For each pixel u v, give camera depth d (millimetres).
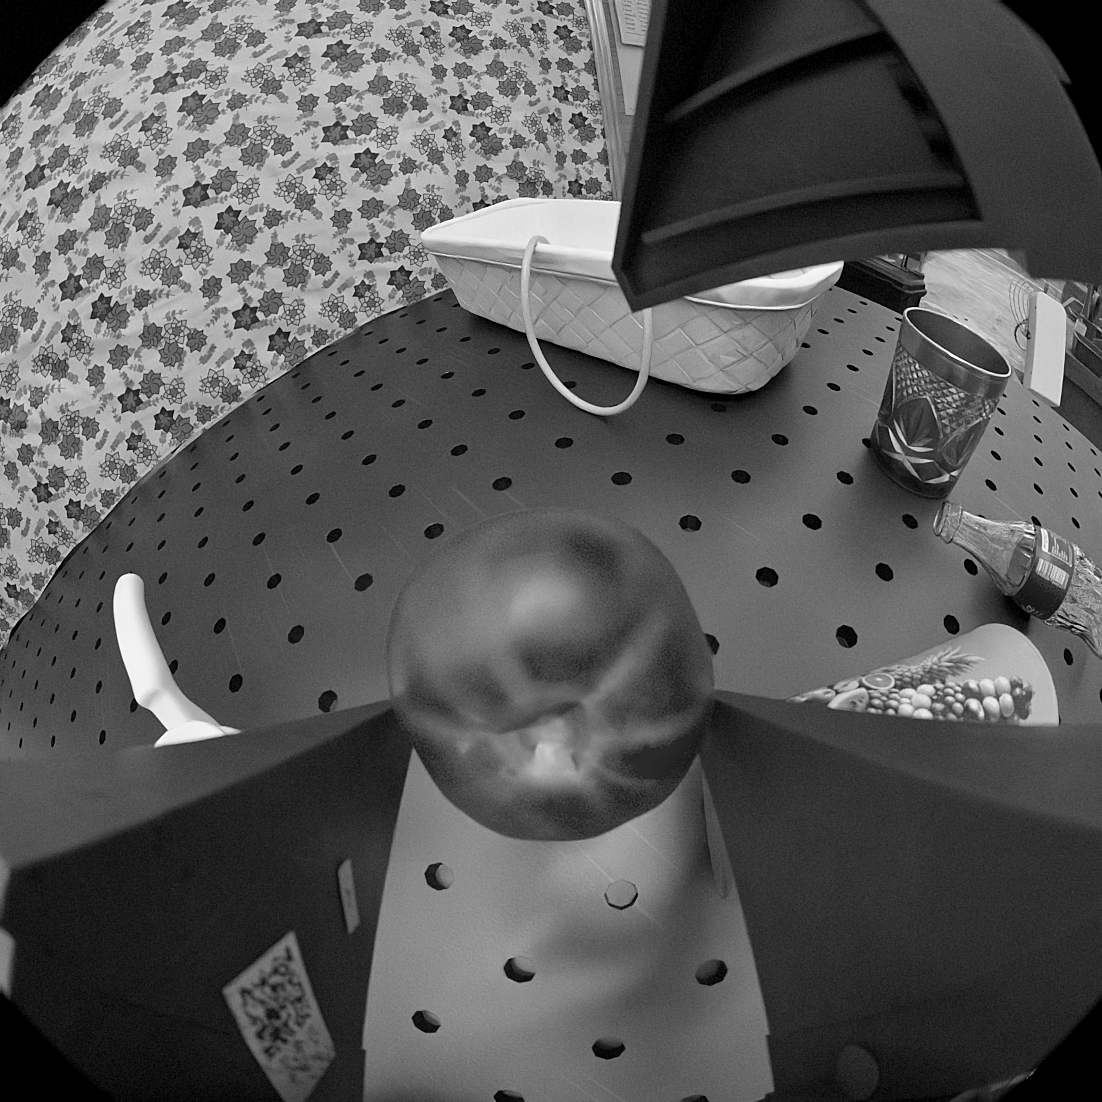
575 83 432
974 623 175
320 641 228
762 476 260
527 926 134
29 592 297
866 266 1820
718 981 109
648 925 129
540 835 67
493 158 473
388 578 249
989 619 173
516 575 62
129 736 195
